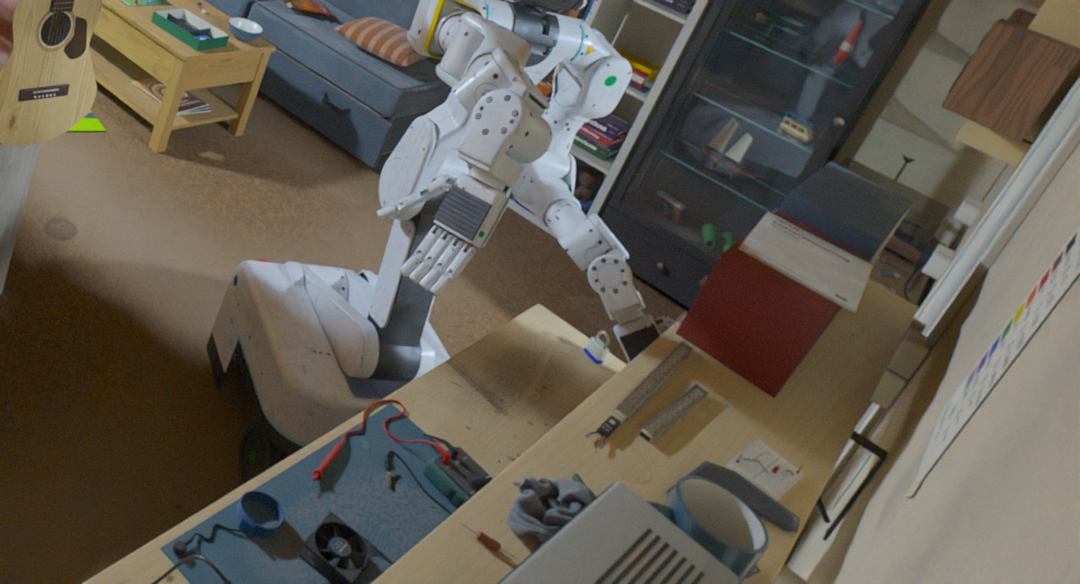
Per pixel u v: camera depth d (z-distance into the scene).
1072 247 0.885
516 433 1.699
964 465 0.729
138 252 3.186
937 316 2.570
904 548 0.746
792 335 1.223
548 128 1.370
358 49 4.451
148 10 3.996
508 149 1.345
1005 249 1.500
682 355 1.268
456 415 1.694
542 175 2.173
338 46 4.388
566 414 1.795
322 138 4.448
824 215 1.462
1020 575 0.444
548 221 2.084
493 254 3.928
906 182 3.702
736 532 0.877
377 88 4.163
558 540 0.704
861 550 0.945
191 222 3.452
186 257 3.244
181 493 2.332
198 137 4.075
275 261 3.388
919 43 3.640
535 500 0.903
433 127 2.141
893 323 1.571
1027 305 0.919
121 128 3.939
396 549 1.376
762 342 1.247
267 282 2.575
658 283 3.973
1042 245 1.111
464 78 1.430
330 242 3.621
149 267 3.129
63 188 3.400
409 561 0.820
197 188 3.685
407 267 1.367
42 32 2.153
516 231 4.183
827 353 1.404
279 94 4.546
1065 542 0.415
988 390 0.825
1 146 2.383
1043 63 2.403
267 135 4.298
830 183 1.594
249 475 2.385
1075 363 0.602
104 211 3.346
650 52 4.301
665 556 0.723
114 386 2.591
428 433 1.628
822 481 1.110
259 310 2.473
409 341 2.295
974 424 0.798
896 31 3.360
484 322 3.441
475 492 1.478
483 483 1.491
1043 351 0.720
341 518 1.398
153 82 4.160
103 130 3.868
